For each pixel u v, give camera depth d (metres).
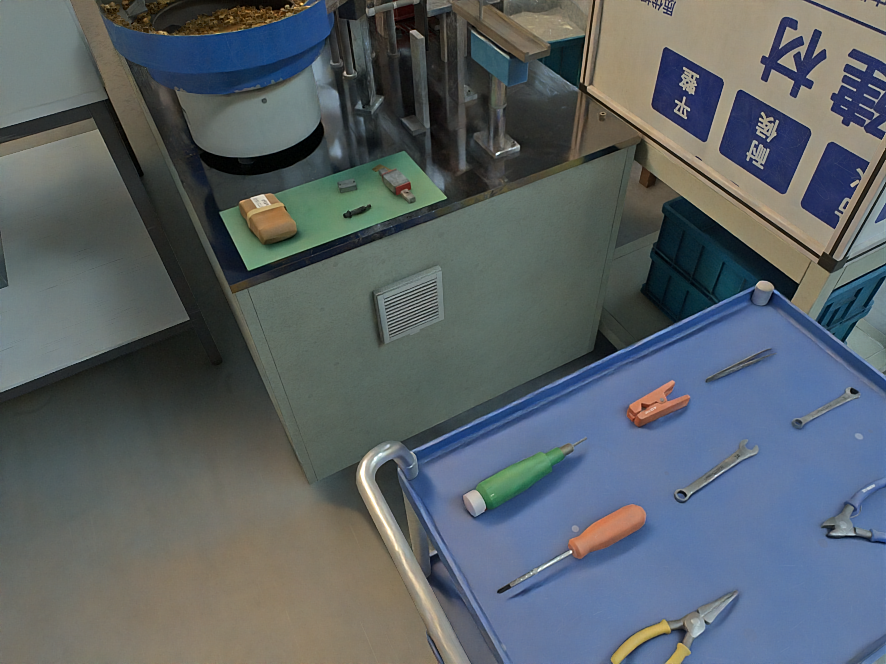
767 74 1.092
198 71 1.134
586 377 0.924
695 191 1.328
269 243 1.187
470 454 0.855
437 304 1.415
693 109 1.265
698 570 0.742
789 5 1.012
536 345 1.753
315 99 1.398
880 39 0.912
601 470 0.831
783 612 0.708
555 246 1.507
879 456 0.828
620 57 1.392
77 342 1.803
